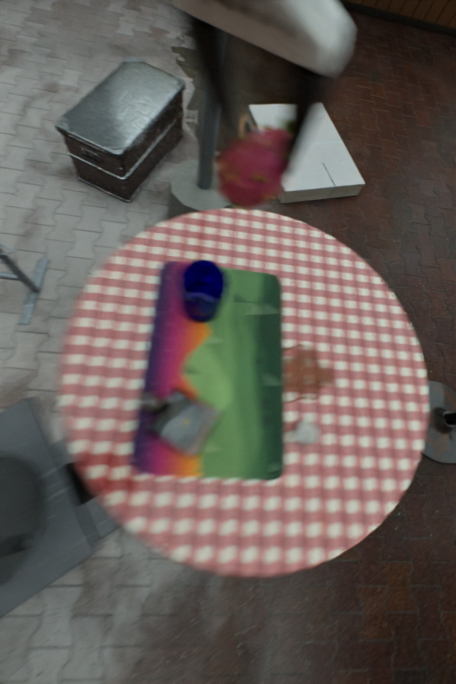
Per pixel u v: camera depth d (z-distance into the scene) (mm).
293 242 653
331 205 2169
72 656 1137
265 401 519
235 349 545
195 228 627
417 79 2945
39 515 526
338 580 1357
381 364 580
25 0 2459
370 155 2434
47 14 2440
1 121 1983
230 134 308
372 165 2392
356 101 2662
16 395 1423
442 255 2162
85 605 1196
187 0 198
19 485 510
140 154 1781
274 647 1239
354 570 1380
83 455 450
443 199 2377
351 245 2065
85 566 1238
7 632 1134
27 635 1139
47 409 1421
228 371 528
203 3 192
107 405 480
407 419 549
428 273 2082
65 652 1139
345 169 2171
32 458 564
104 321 527
